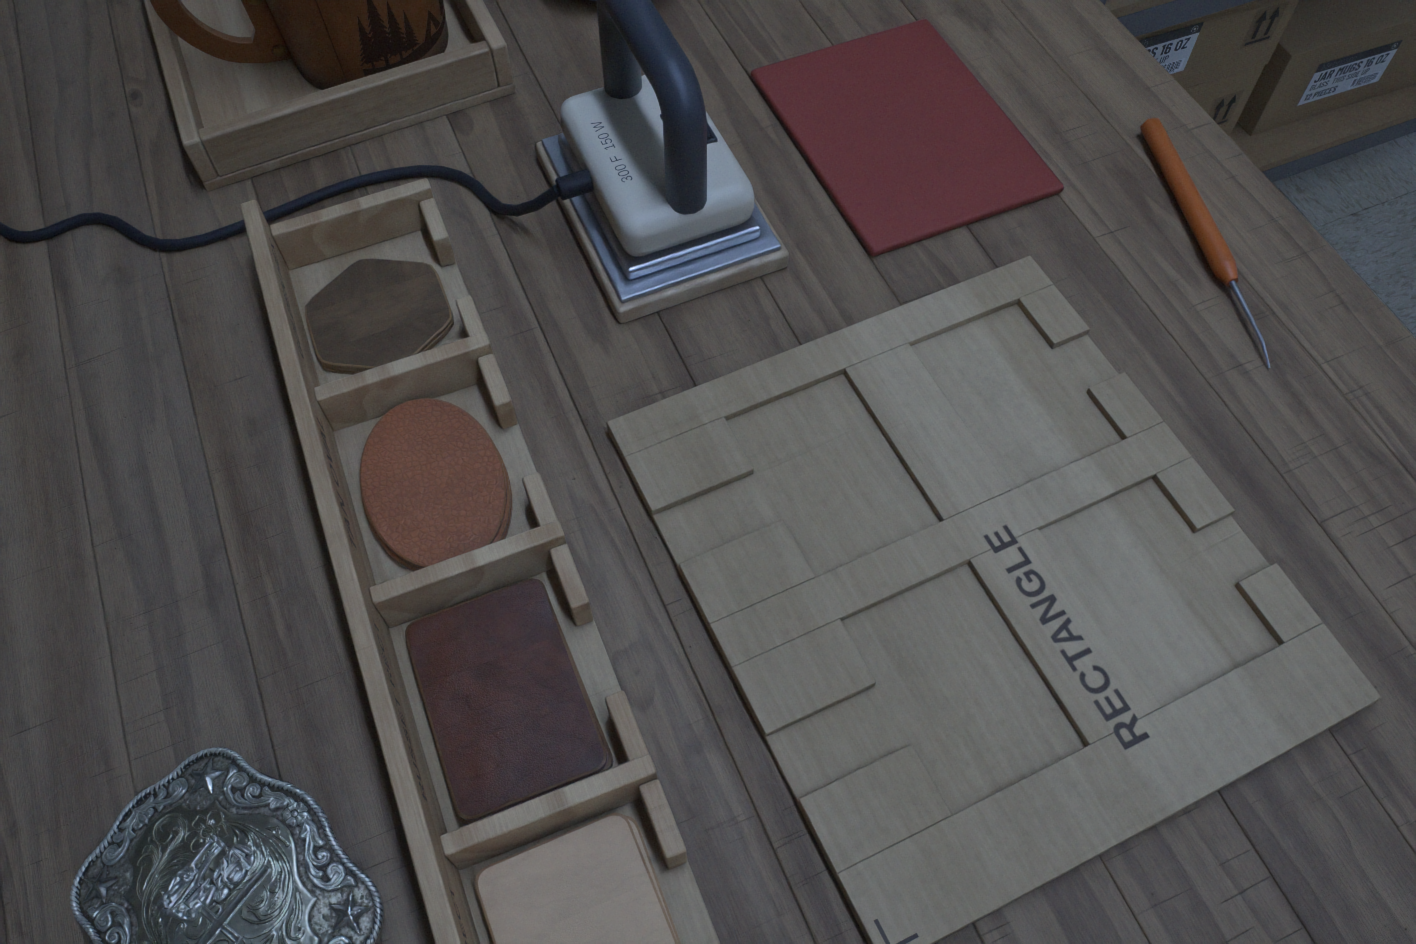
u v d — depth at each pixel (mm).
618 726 368
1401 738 383
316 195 515
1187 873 362
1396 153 1763
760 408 452
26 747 390
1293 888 359
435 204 487
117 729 393
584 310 484
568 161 505
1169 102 544
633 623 411
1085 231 502
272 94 549
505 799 366
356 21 508
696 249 475
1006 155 520
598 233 489
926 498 429
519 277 494
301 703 397
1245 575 411
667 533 424
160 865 354
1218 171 520
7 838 374
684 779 381
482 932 353
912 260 495
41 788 382
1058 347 465
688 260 479
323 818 359
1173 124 536
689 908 355
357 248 497
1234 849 366
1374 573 415
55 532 434
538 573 414
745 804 377
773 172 524
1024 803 367
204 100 548
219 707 397
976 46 566
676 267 479
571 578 395
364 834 373
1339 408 452
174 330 483
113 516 437
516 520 427
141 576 423
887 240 495
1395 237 1673
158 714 396
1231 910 356
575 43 572
